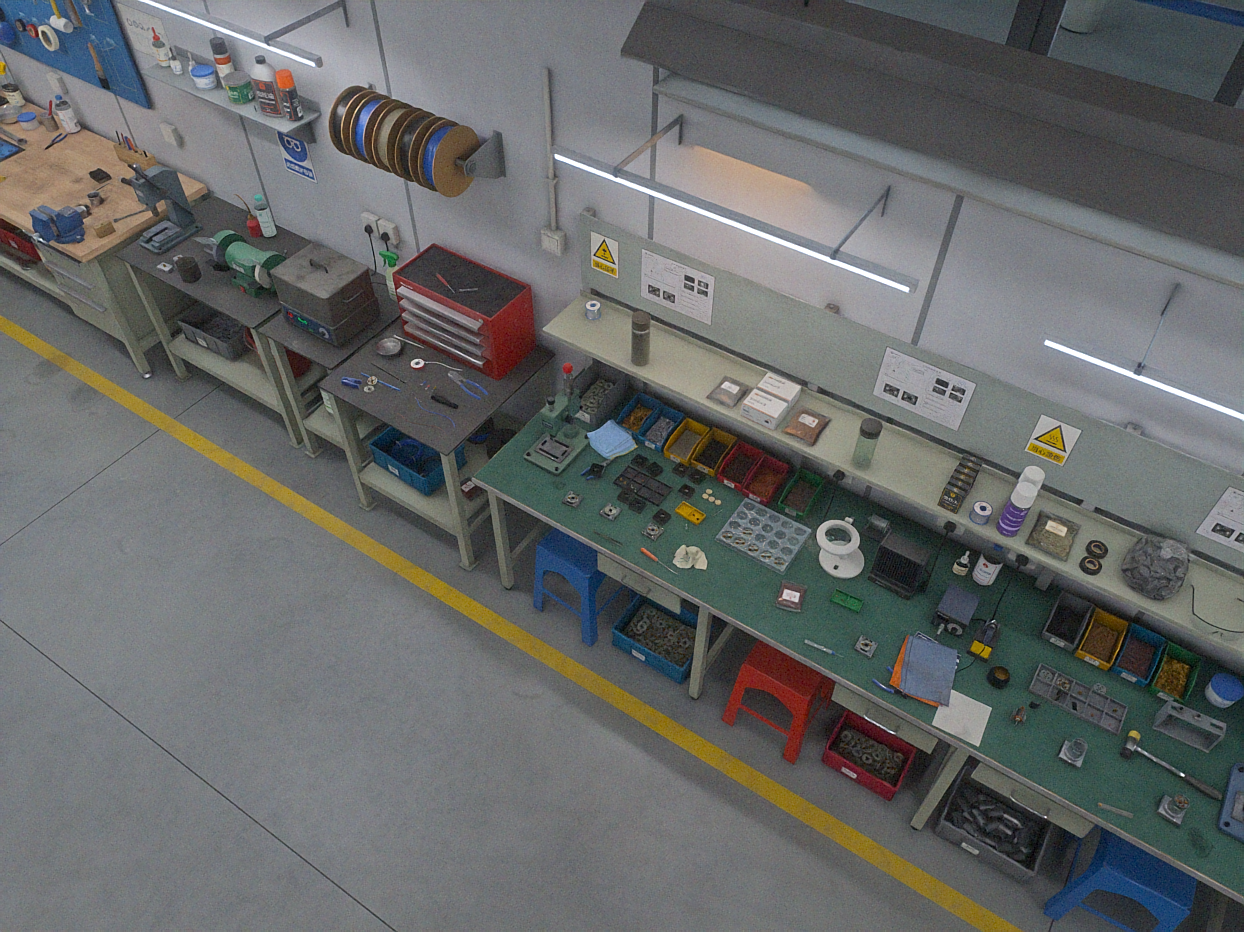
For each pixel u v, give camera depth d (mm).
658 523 3518
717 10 1264
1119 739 2986
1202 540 2846
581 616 3958
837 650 3178
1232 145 1029
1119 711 3046
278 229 4644
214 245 4239
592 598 3863
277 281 4000
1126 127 1076
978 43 1177
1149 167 1077
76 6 4443
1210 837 2788
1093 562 2901
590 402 3865
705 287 3317
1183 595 2840
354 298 3979
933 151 1157
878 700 3067
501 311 3758
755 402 3260
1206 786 2862
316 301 3924
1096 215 2520
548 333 3577
